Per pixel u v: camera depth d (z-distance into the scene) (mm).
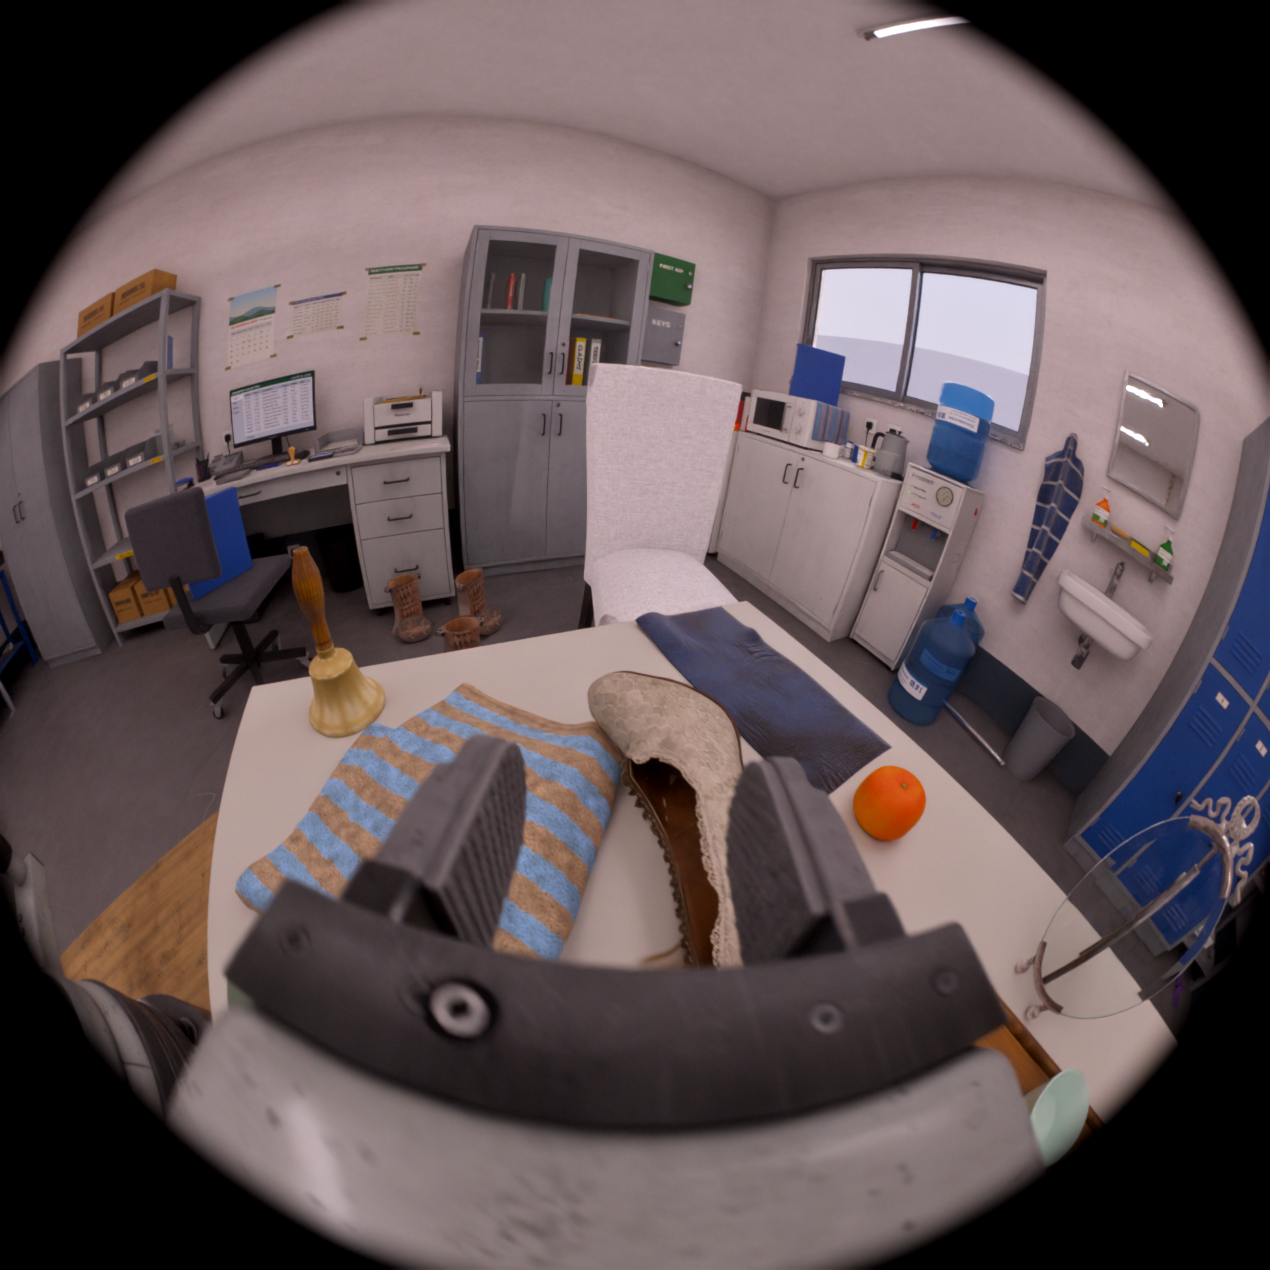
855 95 475
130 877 365
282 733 277
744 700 400
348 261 1177
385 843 53
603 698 299
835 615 1863
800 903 52
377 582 1599
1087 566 991
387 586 1493
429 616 1759
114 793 519
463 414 1622
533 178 1295
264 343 1181
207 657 1228
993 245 816
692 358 2371
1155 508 618
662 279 1869
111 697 799
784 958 53
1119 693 866
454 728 298
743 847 84
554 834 227
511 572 2191
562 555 2259
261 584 991
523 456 1865
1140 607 758
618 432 1152
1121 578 837
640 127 1116
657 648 465
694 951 188
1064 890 677
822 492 1797
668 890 233
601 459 1184
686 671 432
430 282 1473
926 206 984
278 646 1342
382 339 1536
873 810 258
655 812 274
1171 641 611
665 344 2163
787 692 417
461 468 1755
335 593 1829
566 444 1928
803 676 444
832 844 60
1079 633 1062
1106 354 600
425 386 1798
